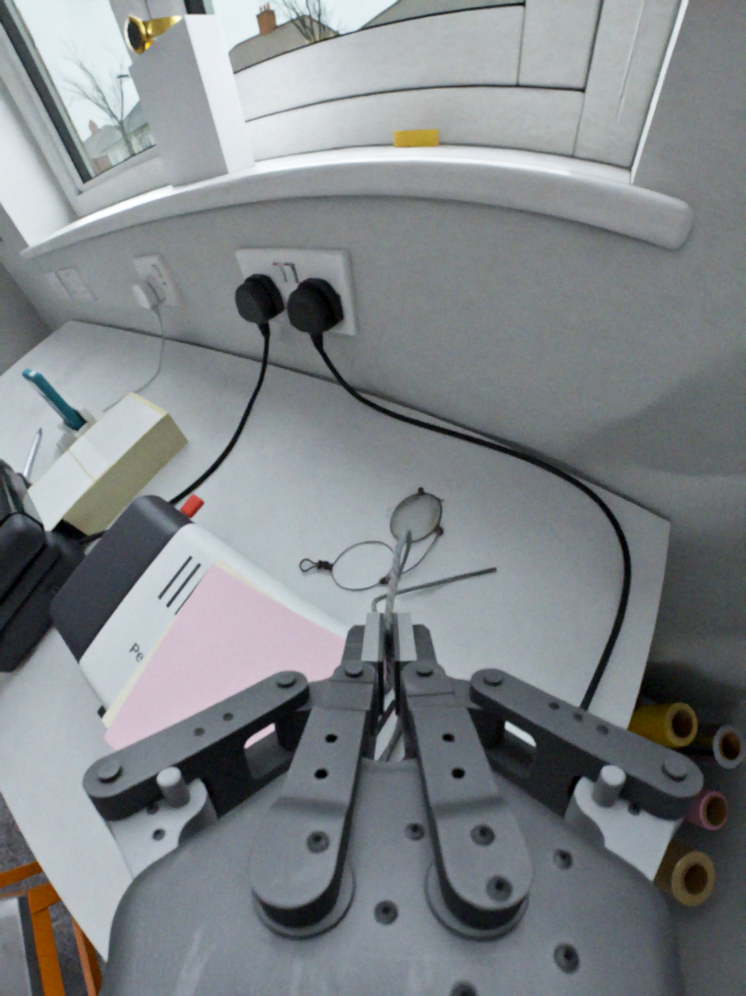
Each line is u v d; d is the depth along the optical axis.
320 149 0.281
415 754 0.065
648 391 0.199
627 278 0.154
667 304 0.150
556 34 0.126
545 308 0.201
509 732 0.084
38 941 0.175
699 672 0.416
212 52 0.156
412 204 0.187
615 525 0.256
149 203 0.250
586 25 0.114
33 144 0.391
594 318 0.186
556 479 0.290
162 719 0.141
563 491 0.283
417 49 0.171
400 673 0.096
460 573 0.254
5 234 0.520
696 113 0.075
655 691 0.564
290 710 0.078
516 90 0.166
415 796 0.051
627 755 0.051
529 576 0.247
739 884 0.229
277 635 0.162
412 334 0.283
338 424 0.345
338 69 0.206
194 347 0.474
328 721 0.064
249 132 0.286
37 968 0.156
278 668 0.153
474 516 0.278
